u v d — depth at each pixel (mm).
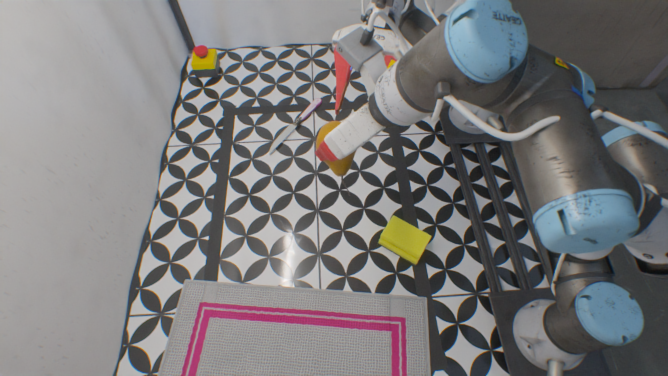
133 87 806
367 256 801
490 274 759
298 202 872
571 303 551
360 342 704
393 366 681
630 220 228
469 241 820
